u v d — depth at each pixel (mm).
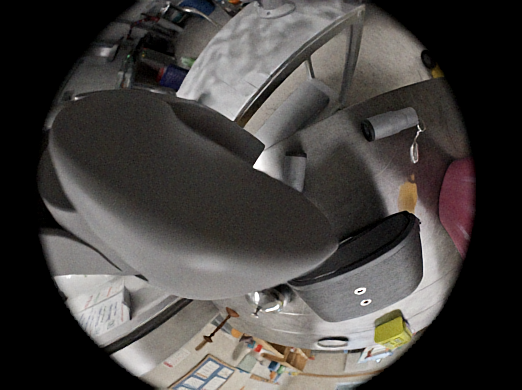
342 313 72
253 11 132
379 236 69
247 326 303
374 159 92
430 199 54
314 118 725
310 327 169
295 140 130
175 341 173
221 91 243
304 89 620
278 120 754
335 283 74
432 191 51
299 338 196
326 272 86
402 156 73
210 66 242
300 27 116
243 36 176
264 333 267
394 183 83
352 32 113
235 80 220
